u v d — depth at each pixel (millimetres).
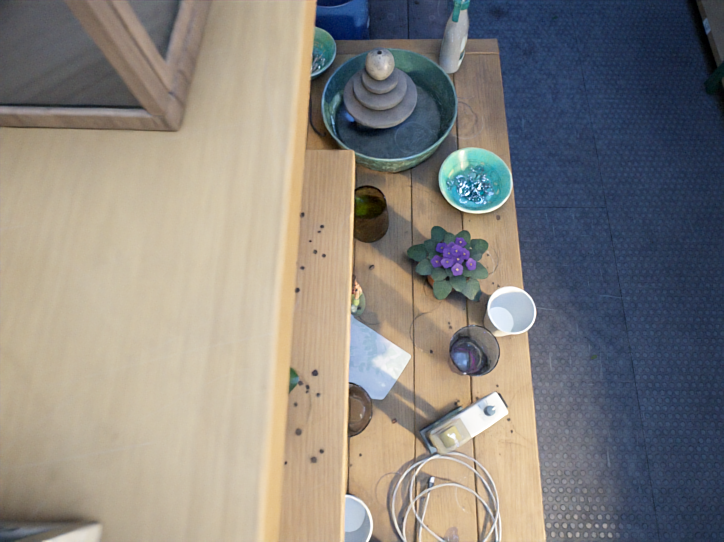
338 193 563
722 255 1873
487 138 1067
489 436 858
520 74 2200
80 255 187
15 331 177
